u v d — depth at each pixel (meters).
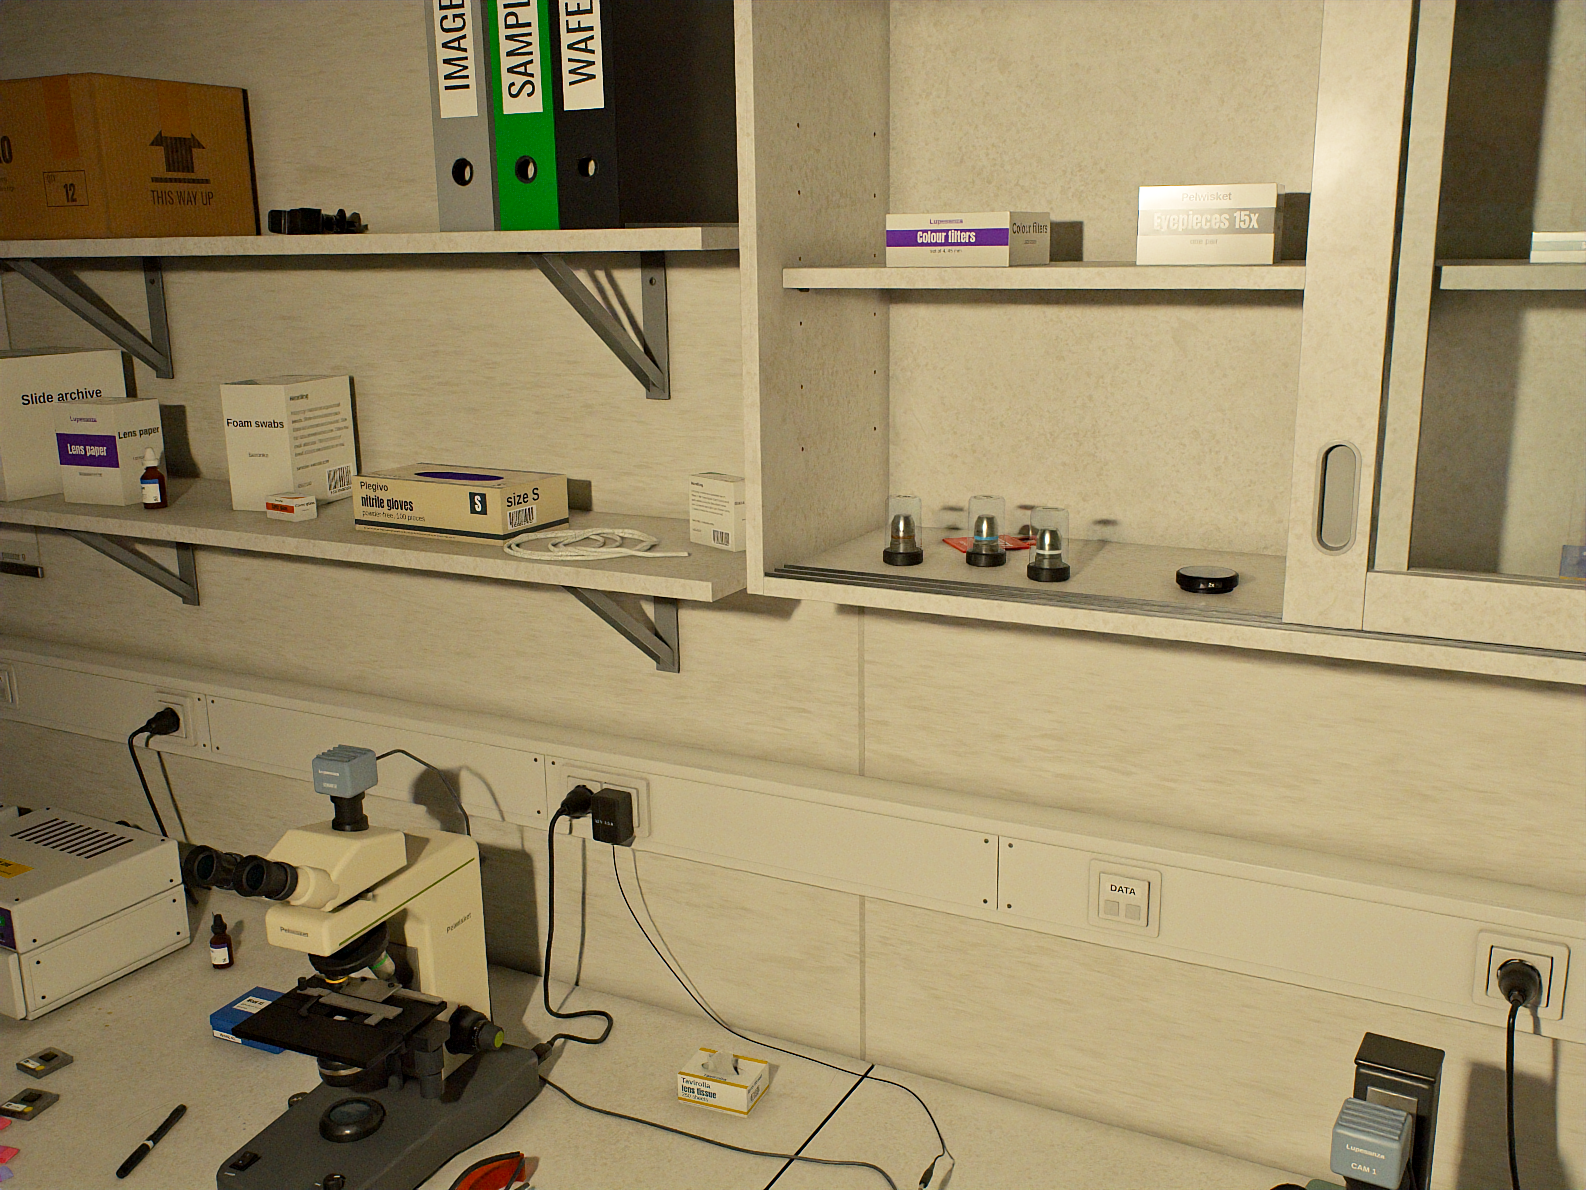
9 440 2.118
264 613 2.328
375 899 1.679
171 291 2.267
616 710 2.047
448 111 1.596
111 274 2.319
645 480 1.941
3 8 2.300
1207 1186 1.706
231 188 2.075
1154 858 1.650
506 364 2.004
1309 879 1.574
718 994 2.074
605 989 2.170
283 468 1.992
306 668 2.312
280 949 2.314
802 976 2.000
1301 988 1.680
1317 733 1.609
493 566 1.696
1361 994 1.575
